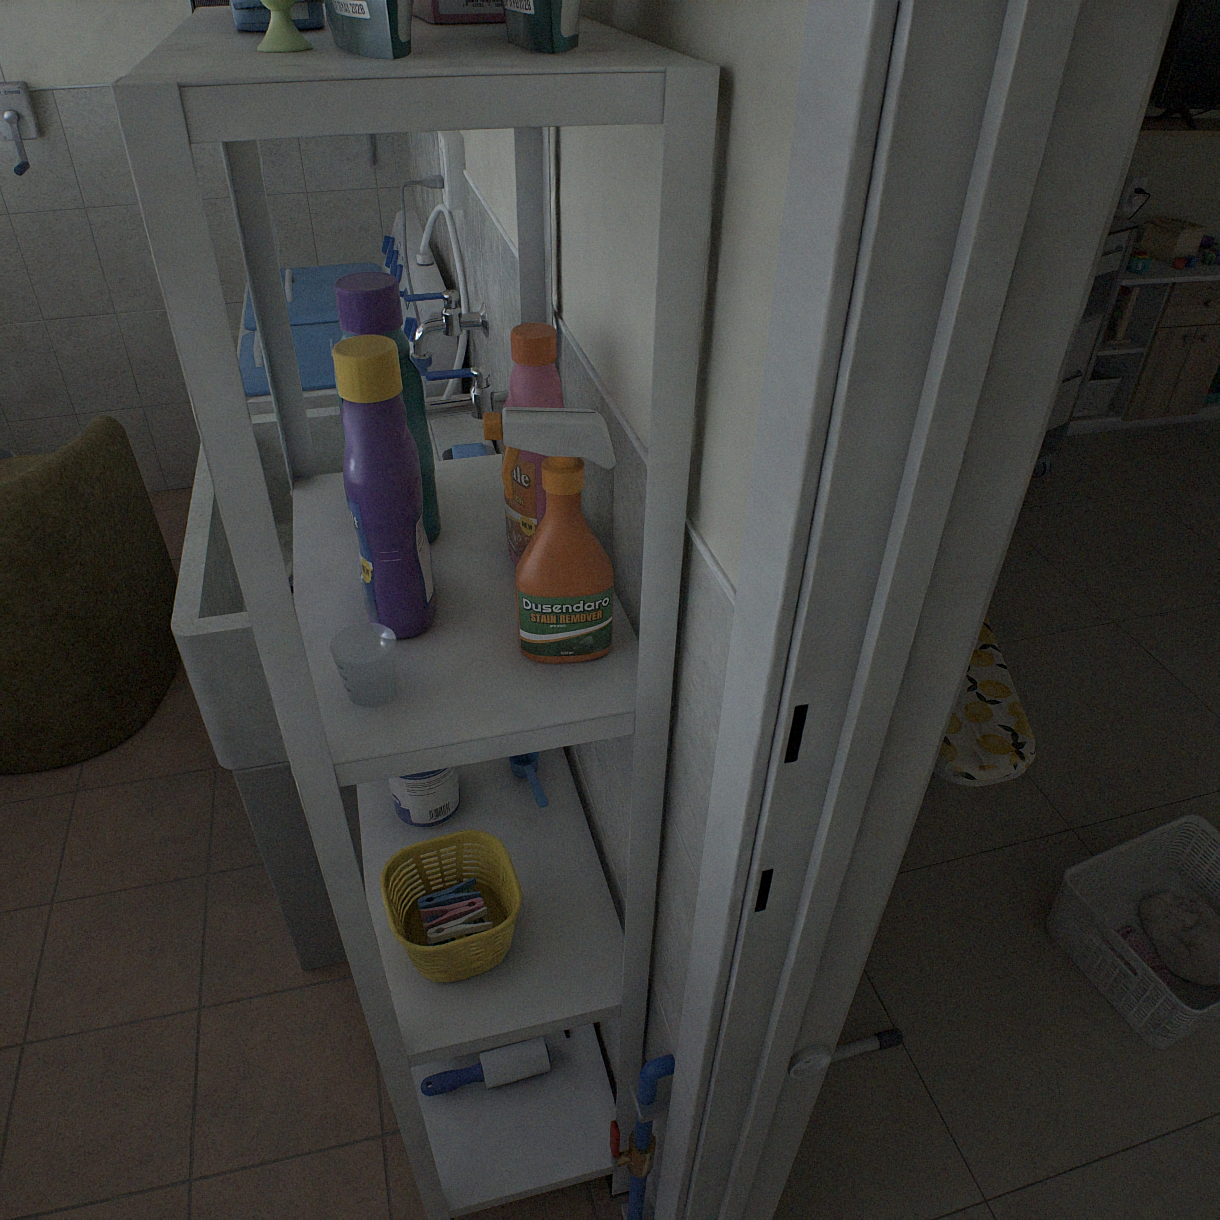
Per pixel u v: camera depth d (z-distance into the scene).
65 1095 1.484
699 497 0.646
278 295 0.918
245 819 1.957
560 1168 1.315
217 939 1.728
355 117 0.448
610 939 1.102
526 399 0.787
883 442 0.450
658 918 0.960
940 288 0.407
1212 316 3.265
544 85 0.463
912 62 0.344
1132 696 2.324
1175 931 1.744
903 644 0.526
